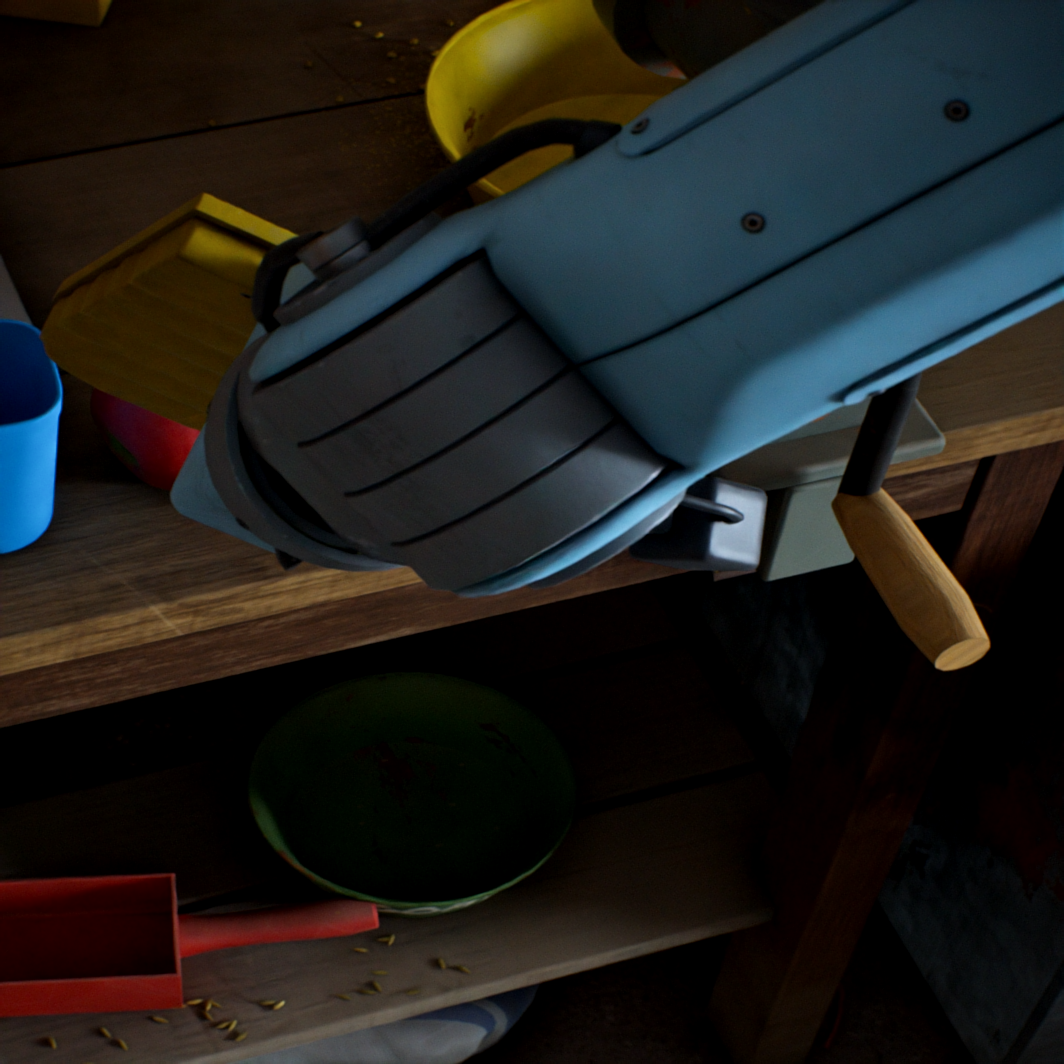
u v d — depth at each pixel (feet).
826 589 6.009
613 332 1.657
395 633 3.954
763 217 1.564
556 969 5.496
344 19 4.293
